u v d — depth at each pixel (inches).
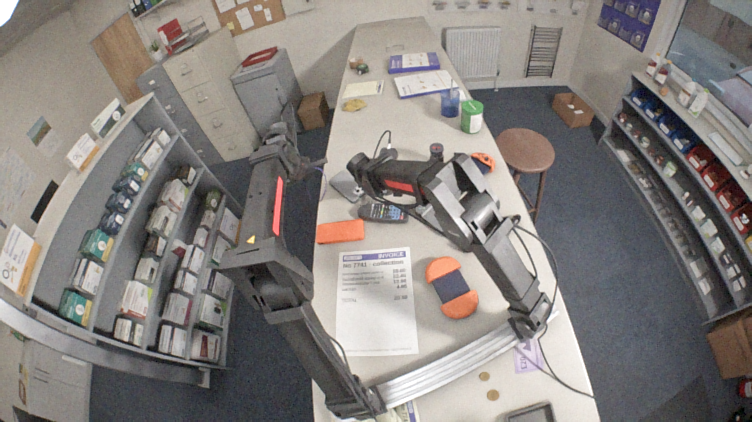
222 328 47.24
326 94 108.55
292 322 11.86
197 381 37.69
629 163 78.63
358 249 28.27
